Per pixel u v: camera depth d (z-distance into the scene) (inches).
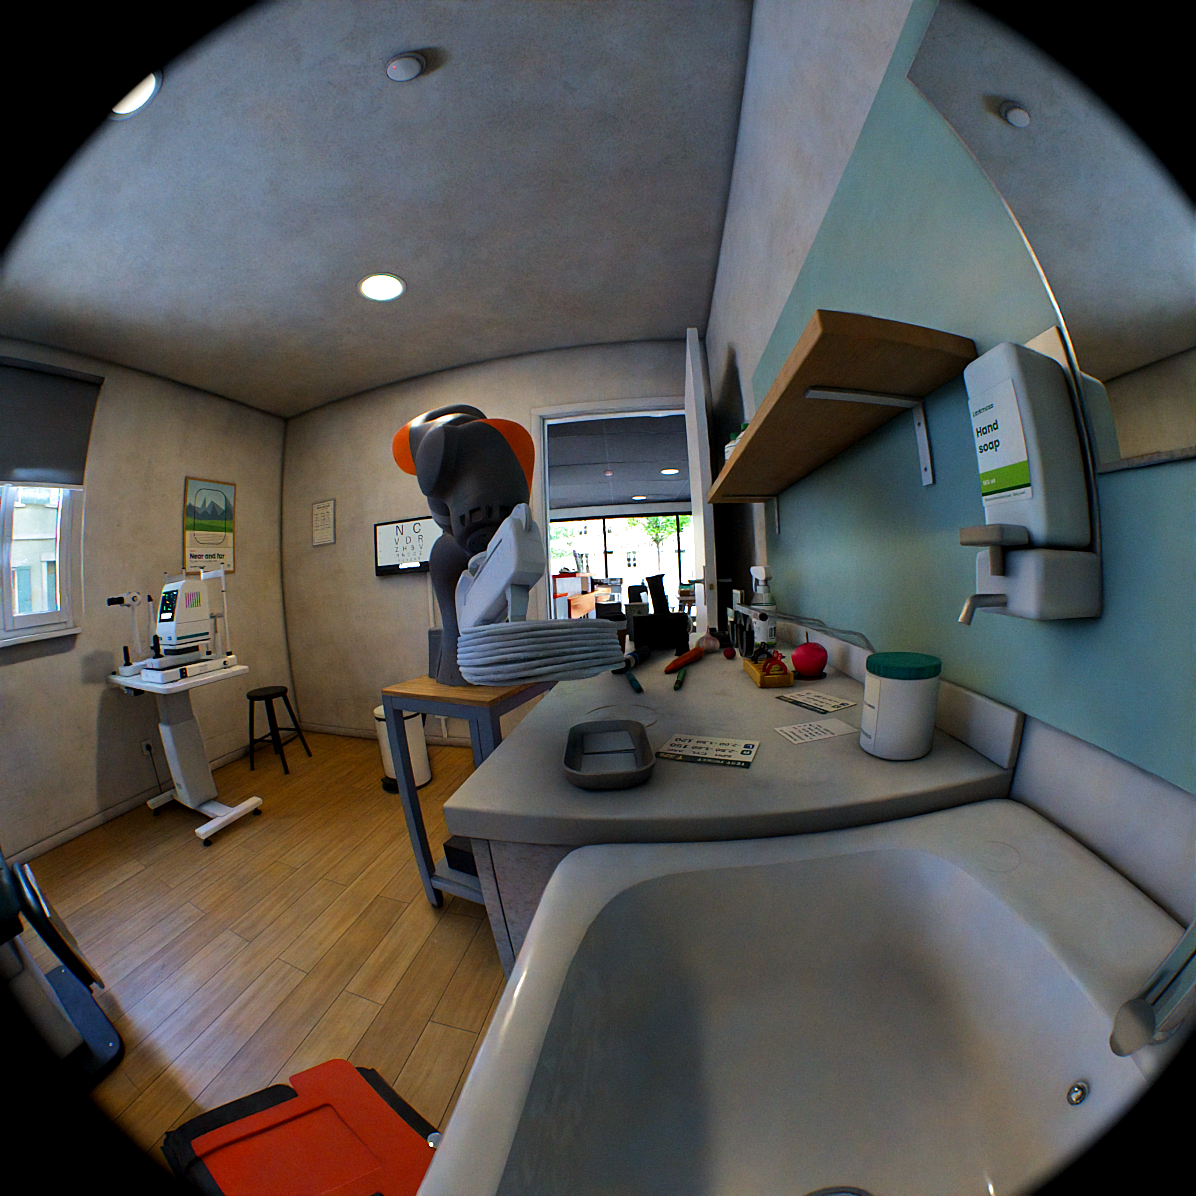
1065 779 8.82
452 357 91.73
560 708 25.77
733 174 37.49
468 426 20.63
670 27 13.39
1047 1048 2.51
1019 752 11.65
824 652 28.61
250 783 73.80
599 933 9.69
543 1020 6.22
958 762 13.45
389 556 101.33
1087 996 2.46
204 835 46.97
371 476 102.45
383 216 40.16
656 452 195.91
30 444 20.72
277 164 21.44
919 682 14.22
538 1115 4.32
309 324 62.11
